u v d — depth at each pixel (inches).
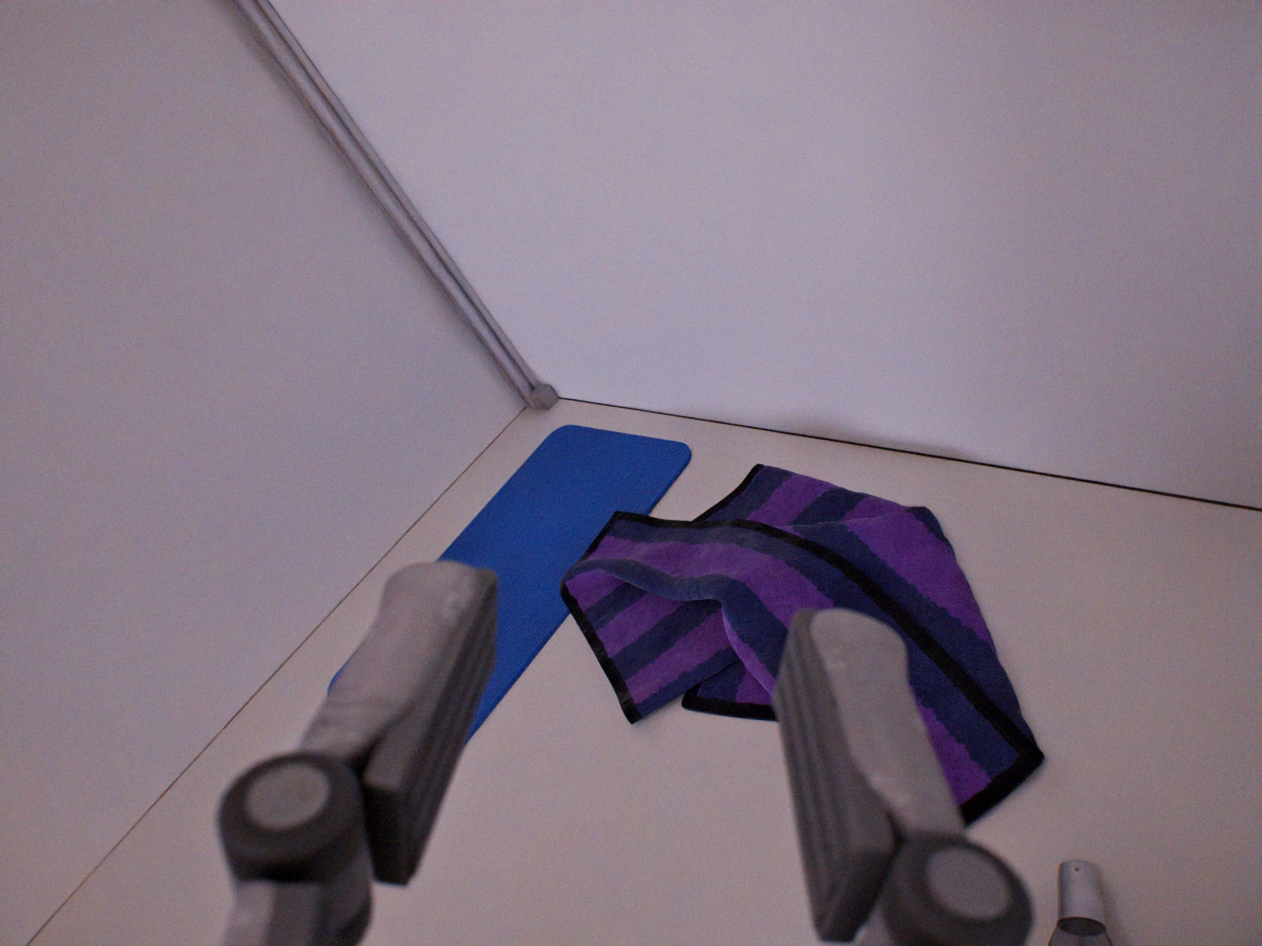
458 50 18.35
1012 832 11.81
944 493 17.41
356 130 24.26
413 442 28.17
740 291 18.50
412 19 18.52
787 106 13.75
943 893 2.37
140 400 22.34
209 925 19.03
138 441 22.48
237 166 22.94
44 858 22.25
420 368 27.87
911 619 15.23
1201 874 10.07
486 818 17.30
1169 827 10.70
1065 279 12.69
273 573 25.68
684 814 14.98
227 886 19.77
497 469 28.49
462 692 3.43
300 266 24.66
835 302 16.72
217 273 23.12
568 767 17.21
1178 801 10.87
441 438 28.85
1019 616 14.39
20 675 21.29
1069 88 10.40
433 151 22.54
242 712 25.47
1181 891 10.06
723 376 21.70
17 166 19.39
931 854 2.53
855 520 17.29
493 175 21.50
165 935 19.53
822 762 3.02
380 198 25.24
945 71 11.40
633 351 23.86
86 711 22.57
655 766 16.11
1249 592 12.41
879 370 17.42
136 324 21.94
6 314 19.82
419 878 16.97
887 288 15.46
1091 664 13.04
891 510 17.40
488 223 23.66
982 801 12.22
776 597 16.79
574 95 17.04
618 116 16.68
